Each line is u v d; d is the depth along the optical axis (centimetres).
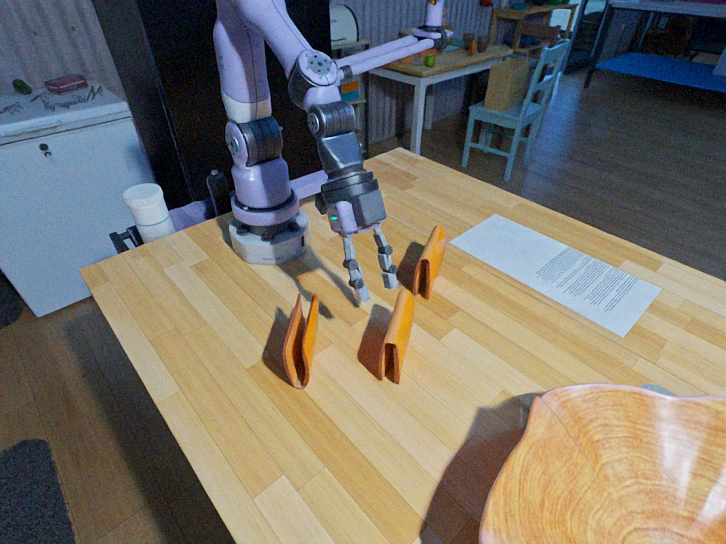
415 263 75.0
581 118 405.5
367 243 79.8
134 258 75.6
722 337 61.4
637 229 250.2
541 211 89.4
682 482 42.2
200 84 174.1
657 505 41.3
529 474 37.5
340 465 46.2
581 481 40.1
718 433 42.7
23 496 127.2
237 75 57.1
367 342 60.3
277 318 64.0
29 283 177.4
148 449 140.7
